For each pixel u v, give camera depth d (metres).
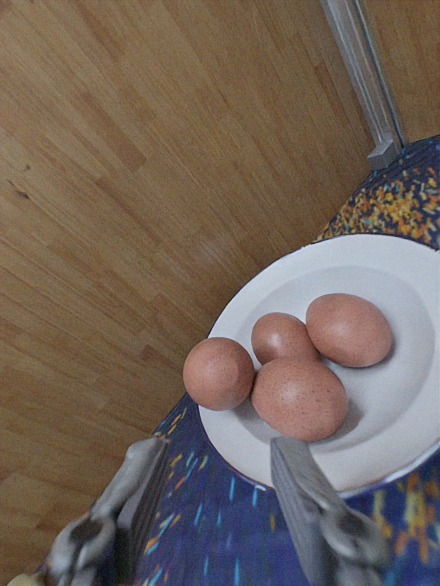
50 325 0.270
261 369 0.199
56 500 0.313
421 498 0.149
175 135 0.282
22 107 0.224
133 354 0.315
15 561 0.307
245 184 0.331
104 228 0.272
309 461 0.077
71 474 0.314
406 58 0.329
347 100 0.371
